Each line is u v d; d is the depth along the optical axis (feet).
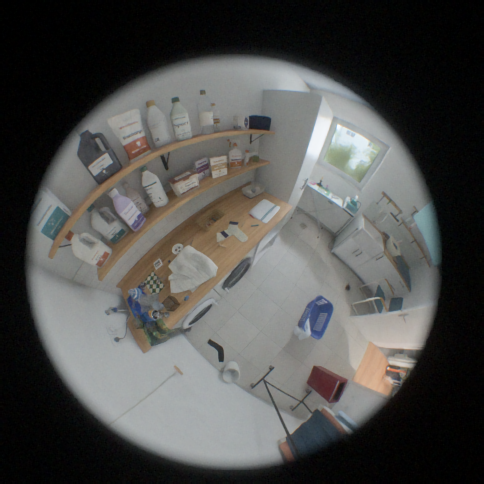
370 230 3.884
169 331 2.205
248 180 4.037
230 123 1.703
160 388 1.297
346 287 5.121
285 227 7.010
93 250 1.098
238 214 3.494
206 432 0.751
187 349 3.602
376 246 3.205
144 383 1.133
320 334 3.642
